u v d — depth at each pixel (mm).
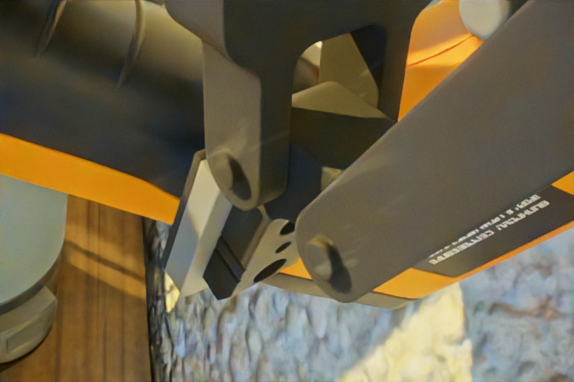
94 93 126
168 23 135
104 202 147
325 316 264
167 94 130
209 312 343
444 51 138
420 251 76
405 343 226
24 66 120
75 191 143
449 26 141
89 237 380
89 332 361
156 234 410
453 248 153
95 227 384
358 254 84
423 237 75
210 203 111
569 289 178
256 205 99
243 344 313
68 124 127
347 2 89
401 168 73
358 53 102
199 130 134
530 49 57
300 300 278
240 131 95
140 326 374
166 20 135
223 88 94
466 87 63
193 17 83
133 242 391
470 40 135
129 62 127
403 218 76
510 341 191
